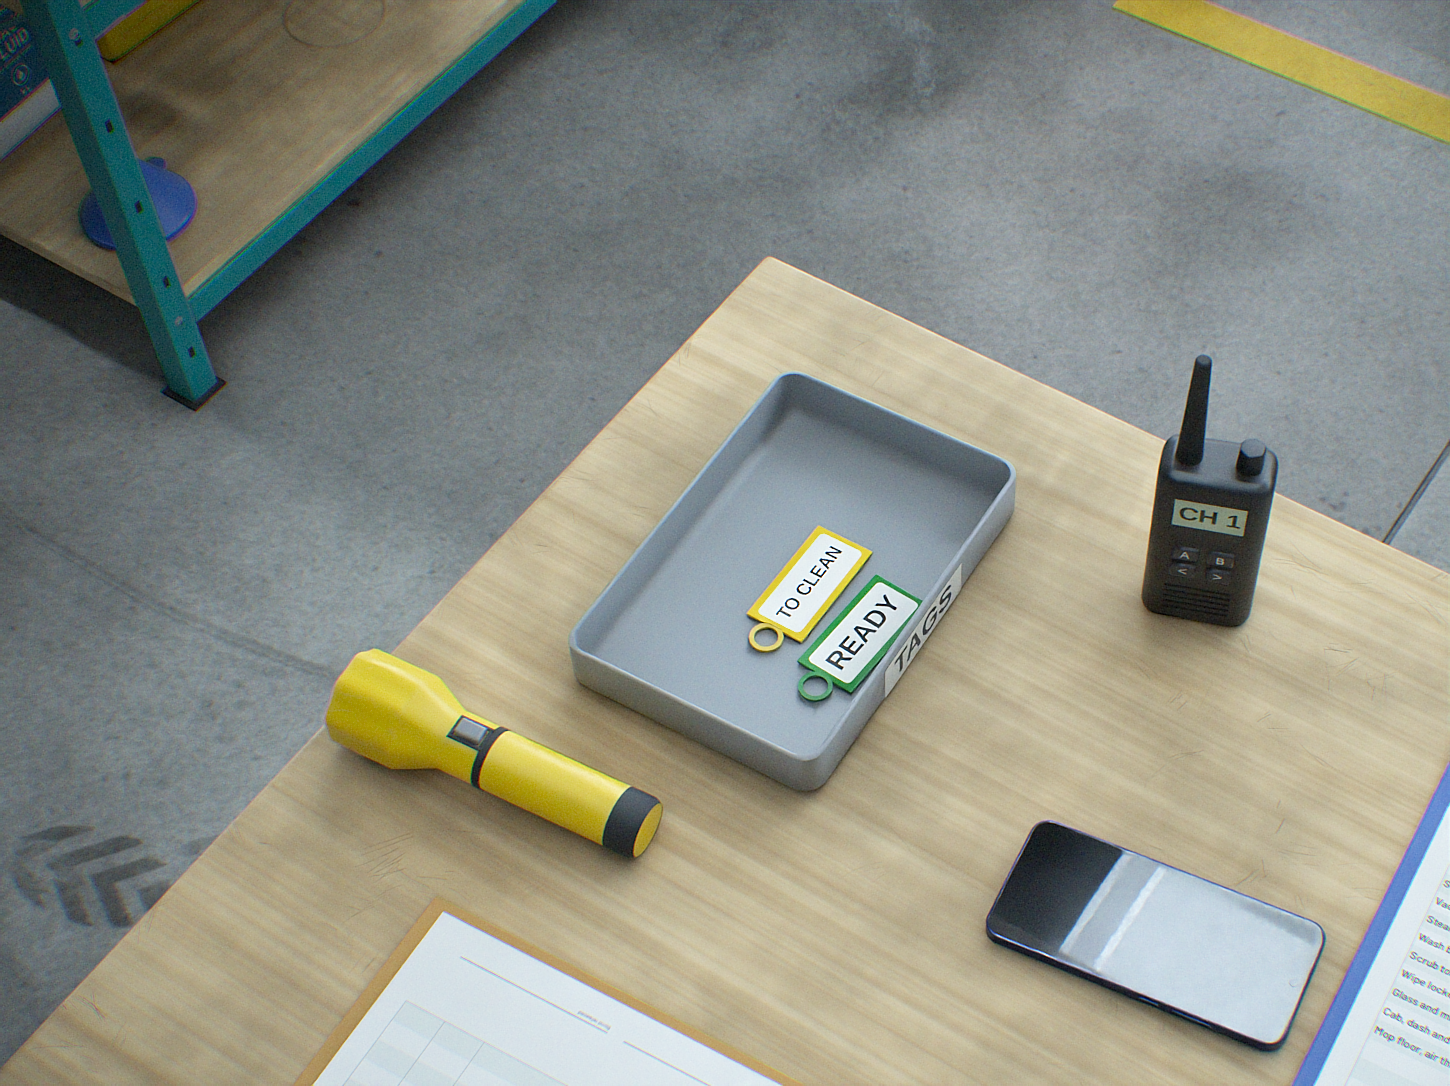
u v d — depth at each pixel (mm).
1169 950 1106
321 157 2393
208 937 1120
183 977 1107
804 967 1111
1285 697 1203
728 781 1172
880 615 1226
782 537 1260
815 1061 1082
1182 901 1122
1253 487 1138
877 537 1260
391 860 1145
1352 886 1137
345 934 1121
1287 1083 1076
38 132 2415
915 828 1156
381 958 1113
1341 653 1219
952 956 1115
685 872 1141
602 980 1107
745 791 1169
